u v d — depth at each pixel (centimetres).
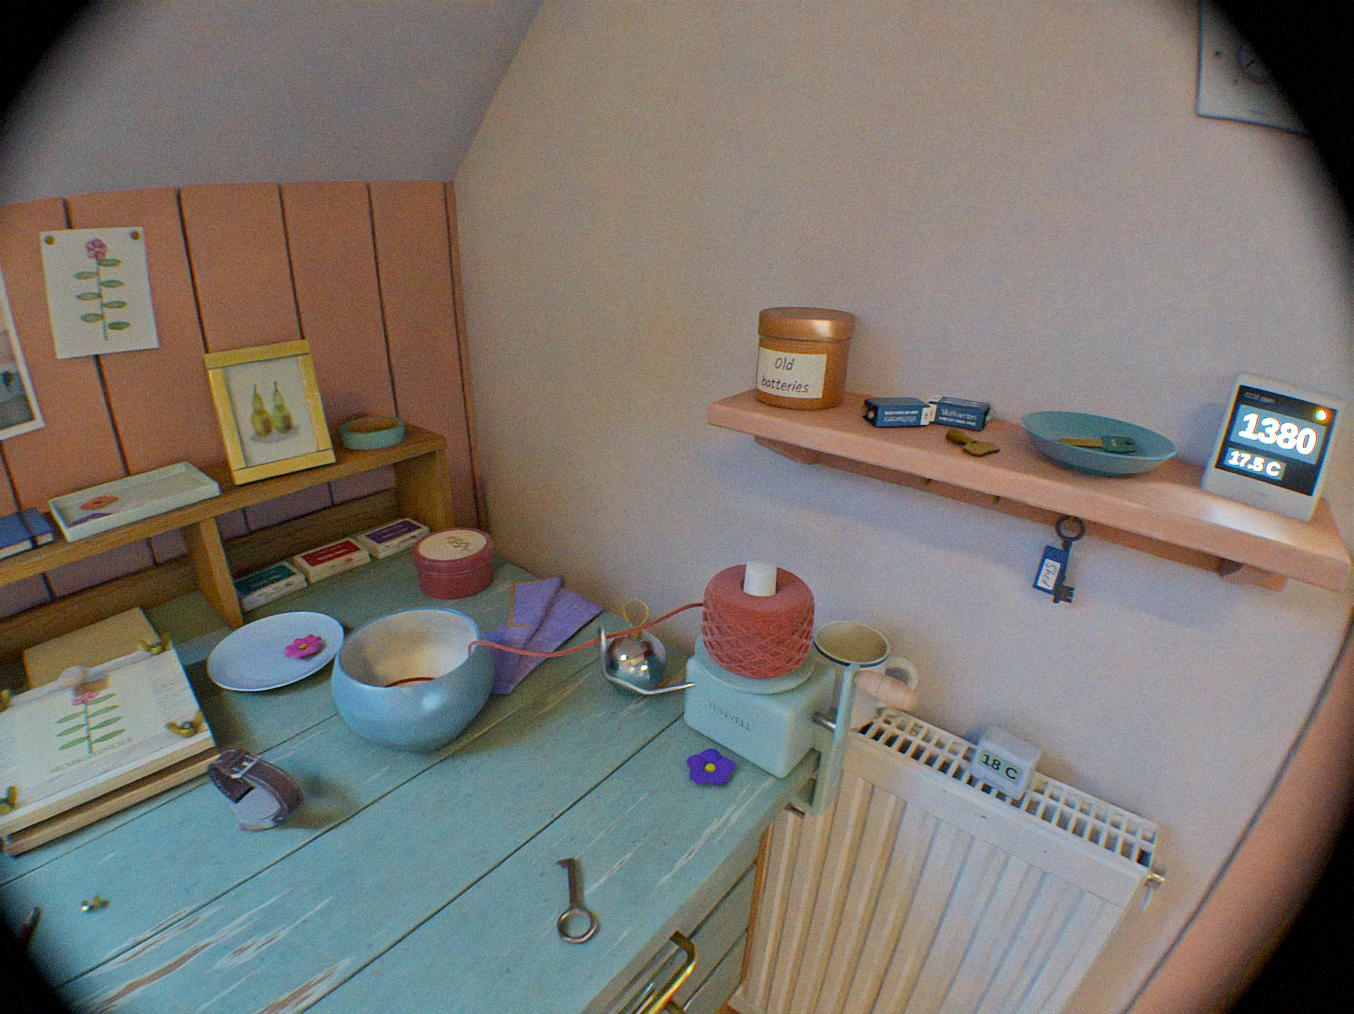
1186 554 48.0
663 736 59.0
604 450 91.0
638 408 84.3
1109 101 43.2
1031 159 48.1
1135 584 52.5
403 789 52.9
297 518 89.6
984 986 63.6
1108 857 50.7
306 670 65.3
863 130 55.9
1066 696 59.2
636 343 81.2
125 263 66.5
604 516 95.4
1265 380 38.1
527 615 75.1
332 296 86.3
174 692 57.0
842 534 70.2
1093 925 53.3
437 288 97.8
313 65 65.1
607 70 71.3
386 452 81.7
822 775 57.7
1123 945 61.3
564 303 87.3
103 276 65.2
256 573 81.2
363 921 42.0
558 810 51.4
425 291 96.4
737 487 77.6
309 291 83.7
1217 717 50.5
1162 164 42.4
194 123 62.8
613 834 49.4
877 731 69.2
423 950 40.4
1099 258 47.3
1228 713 49.8
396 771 54.7
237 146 68.6
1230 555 36.6
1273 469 38.3
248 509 85.3
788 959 83.0
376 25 65.0
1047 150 47.2
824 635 68.6
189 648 69.3
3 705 52.6
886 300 59.6
